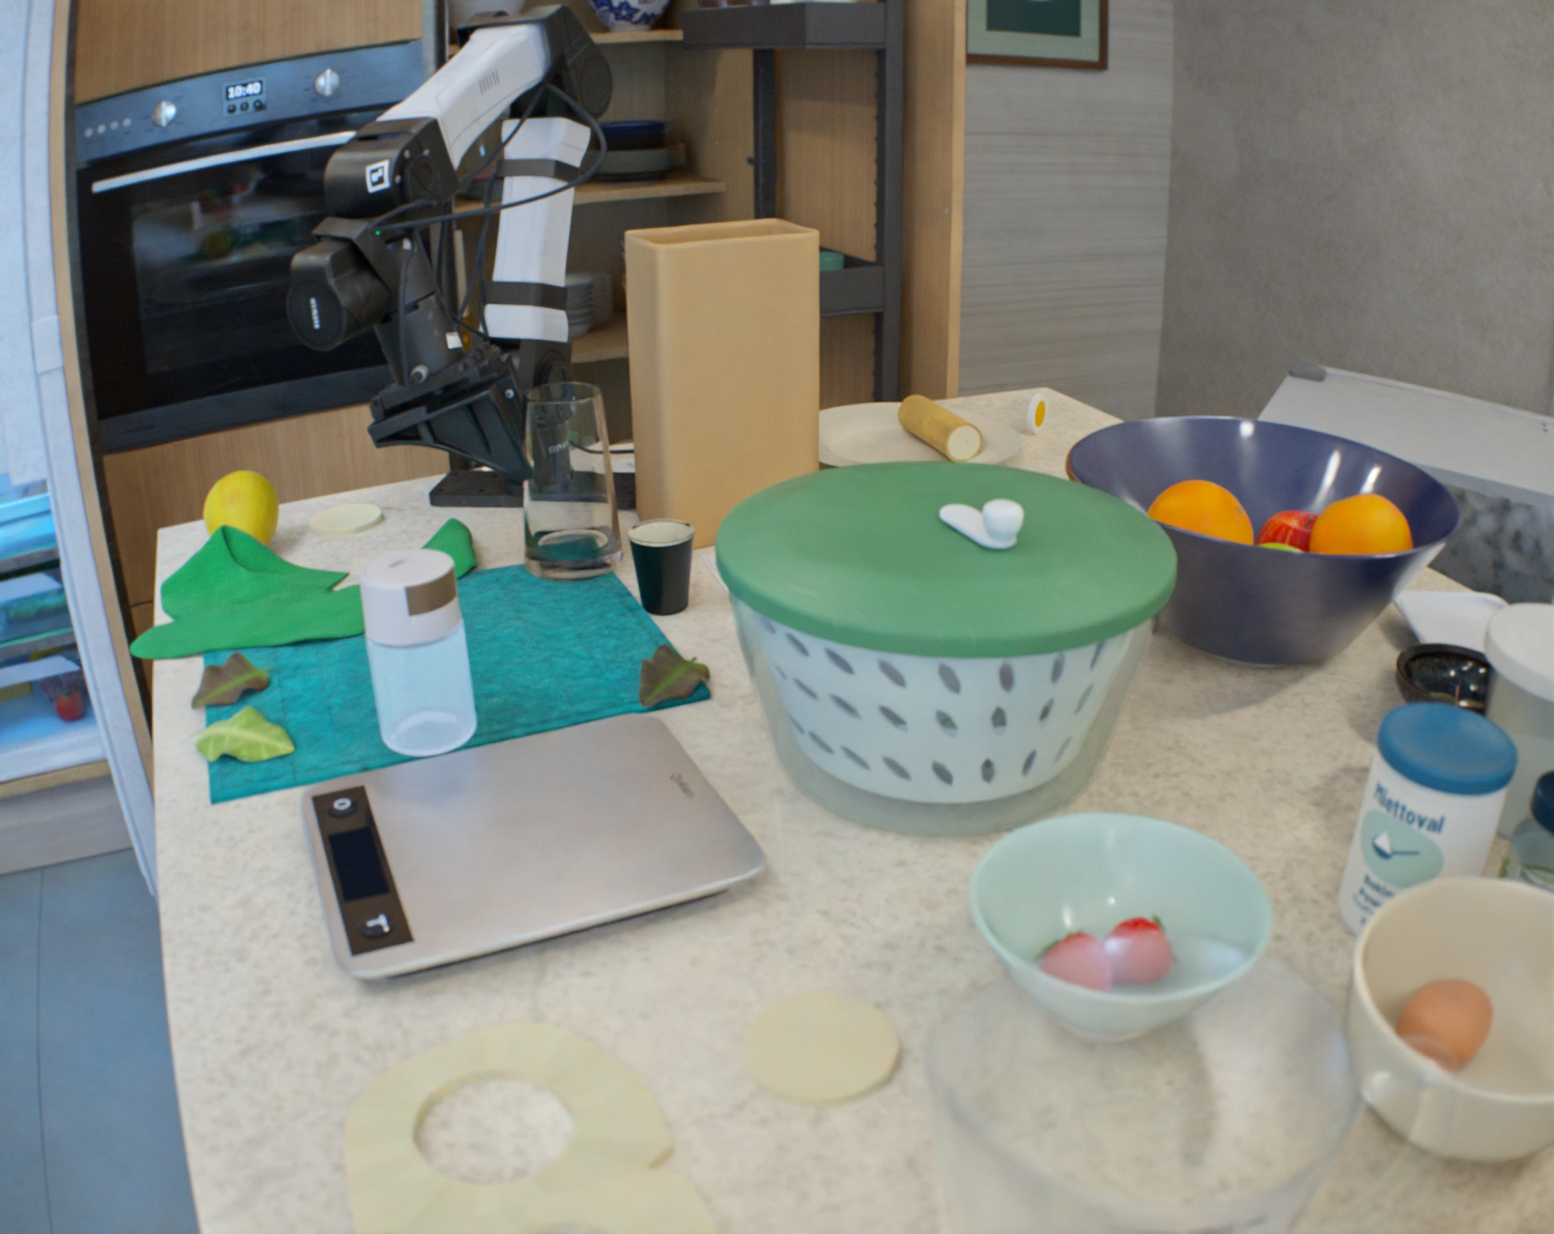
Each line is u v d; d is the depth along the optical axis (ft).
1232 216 10.253
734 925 2.062
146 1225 4.591
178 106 5.532
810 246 3.238
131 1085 5.387
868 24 5.373
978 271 10.399
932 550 2.182
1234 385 10.757
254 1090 1.669
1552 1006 1.641
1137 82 10.291
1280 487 3.217
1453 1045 1.550
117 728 4.899
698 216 8.334
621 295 8.975
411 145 2.789
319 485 6.757
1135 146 10.554
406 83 6.059
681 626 3.046
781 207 7.142
